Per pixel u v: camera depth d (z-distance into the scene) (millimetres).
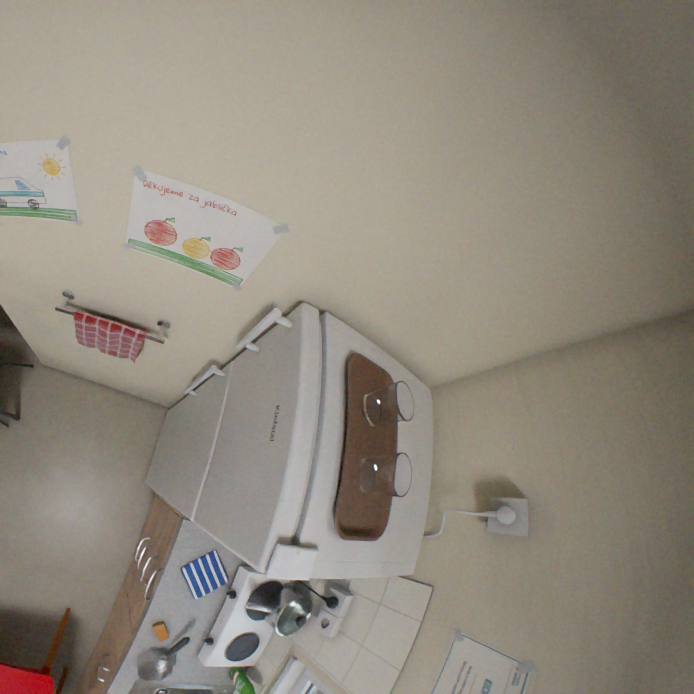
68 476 1698
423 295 265
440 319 271
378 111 91
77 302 858
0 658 1271
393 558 302
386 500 323
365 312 402
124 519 1645
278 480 368
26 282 818
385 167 145
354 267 328
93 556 1569
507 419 177
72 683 1252
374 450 357
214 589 746
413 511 329
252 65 118
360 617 386
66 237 558
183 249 489
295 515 332
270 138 206
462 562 190
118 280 673
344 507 329
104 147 307
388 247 247
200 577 762
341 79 85
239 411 624
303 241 345
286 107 153
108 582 1524
